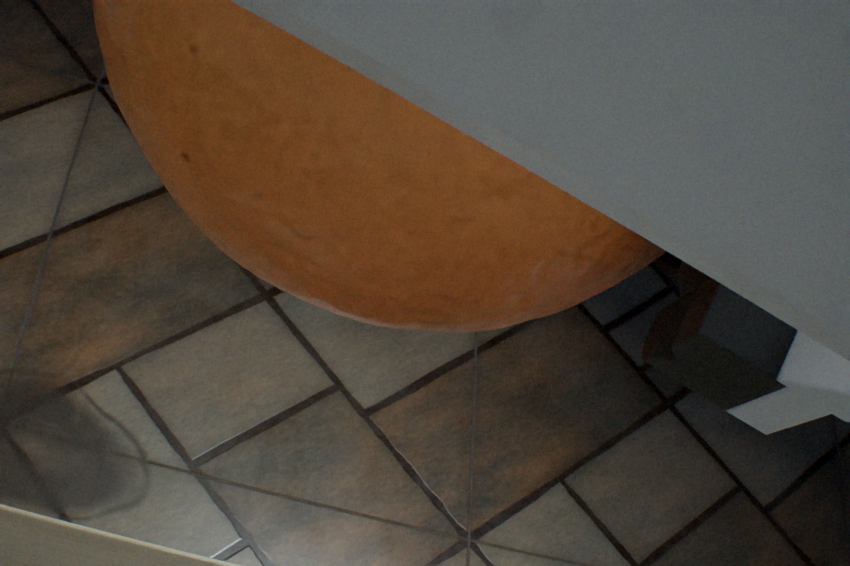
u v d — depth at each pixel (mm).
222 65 114
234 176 120
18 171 1570
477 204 120
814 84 60
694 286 135
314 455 1486
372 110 114
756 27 59
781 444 1746
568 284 131
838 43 57
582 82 70
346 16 76
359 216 119
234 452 1452
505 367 1658
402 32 75
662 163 74
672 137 71
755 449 1724
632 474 1628
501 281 127
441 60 75
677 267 1876
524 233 123
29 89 1652
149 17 117
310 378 1546
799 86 61
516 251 124
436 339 1646
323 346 1579
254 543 1394
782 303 82
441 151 116
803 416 123
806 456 1749
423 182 117
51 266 1508
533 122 77
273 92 114
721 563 1593
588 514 1569
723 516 1638
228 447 1453
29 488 1336
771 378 119
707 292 123
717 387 128
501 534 1510
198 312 1545
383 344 1613
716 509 1641
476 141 116
